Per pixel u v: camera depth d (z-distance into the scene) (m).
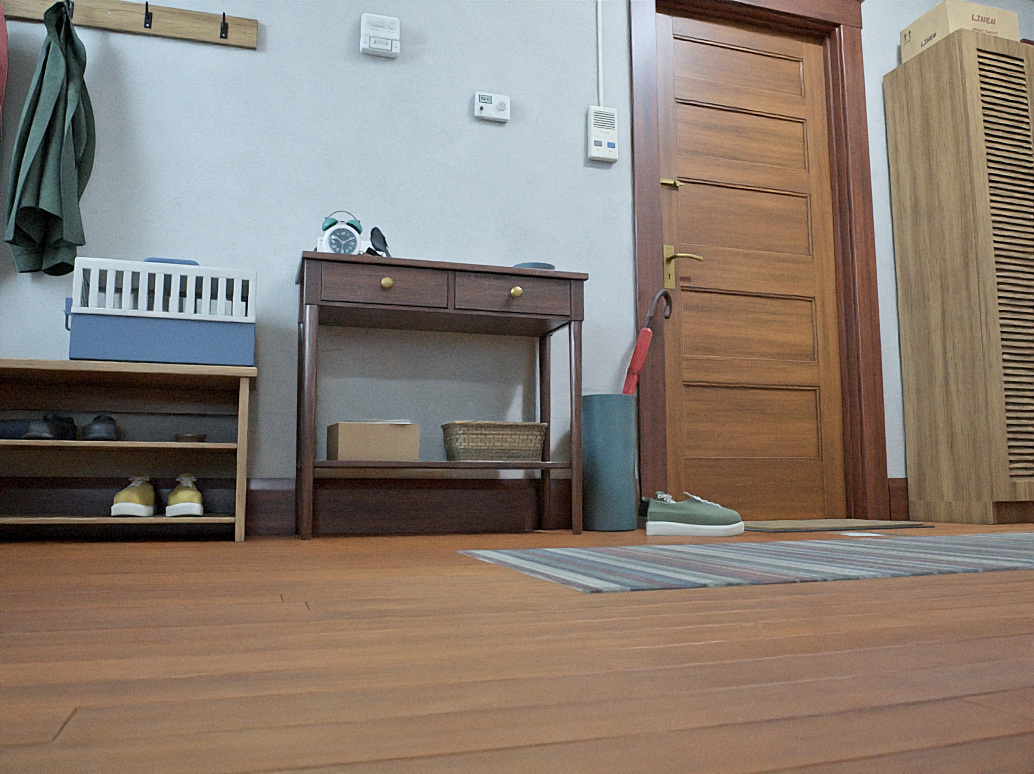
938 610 0.979
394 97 2.854
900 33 3.520
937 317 3.195
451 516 2.736
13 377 2.235
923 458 3.239
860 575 1.320
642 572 1.396
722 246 3.302
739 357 3.270
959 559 1.574
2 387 2.355
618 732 0.508
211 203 2.629
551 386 2.914
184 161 2.618
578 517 2.527
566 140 3.037
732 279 3.285
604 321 3.003
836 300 3.429
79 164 2.498
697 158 3.297
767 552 1.785
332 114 2.781
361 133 2.804
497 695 0.601
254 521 2.547
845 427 3.352
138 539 2.277
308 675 0.661
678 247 3.225
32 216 2.362
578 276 2.593
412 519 2.696
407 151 2.847
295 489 2.565
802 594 1.137
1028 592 1.123
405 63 2.879
